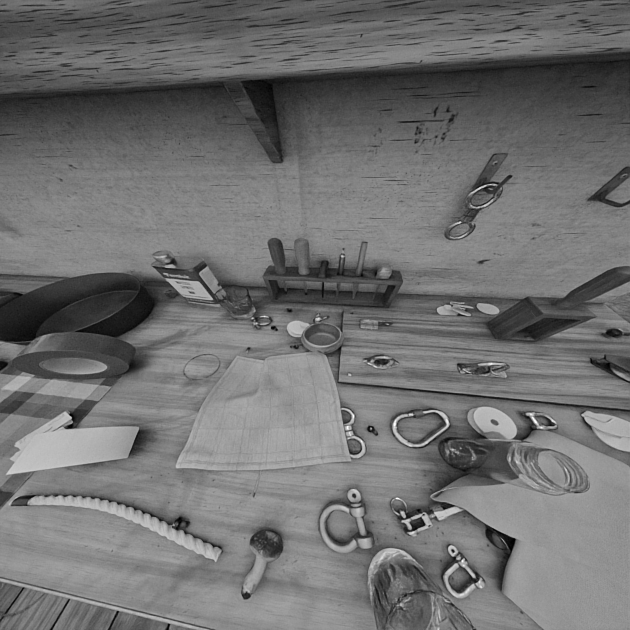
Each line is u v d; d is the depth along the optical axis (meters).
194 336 0.476
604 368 0.365
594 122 0.244
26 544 0.244
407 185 0.326
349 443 0.309
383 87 0.238
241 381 0.388
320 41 0.138
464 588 0.209
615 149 0.262
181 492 0.274
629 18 0.119
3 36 0.152
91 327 0.416
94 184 0.382
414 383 0.359
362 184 0.332
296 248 0.400
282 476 0.283
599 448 0.295
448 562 0.224
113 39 0.147
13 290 0.639
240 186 0.356
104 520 0.256
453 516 0.250
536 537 0.221
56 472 0.294
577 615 0.196
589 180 0.294
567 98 0.230
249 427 0.328
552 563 0.215
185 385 0.387
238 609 0.206
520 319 0.371
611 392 0.337
